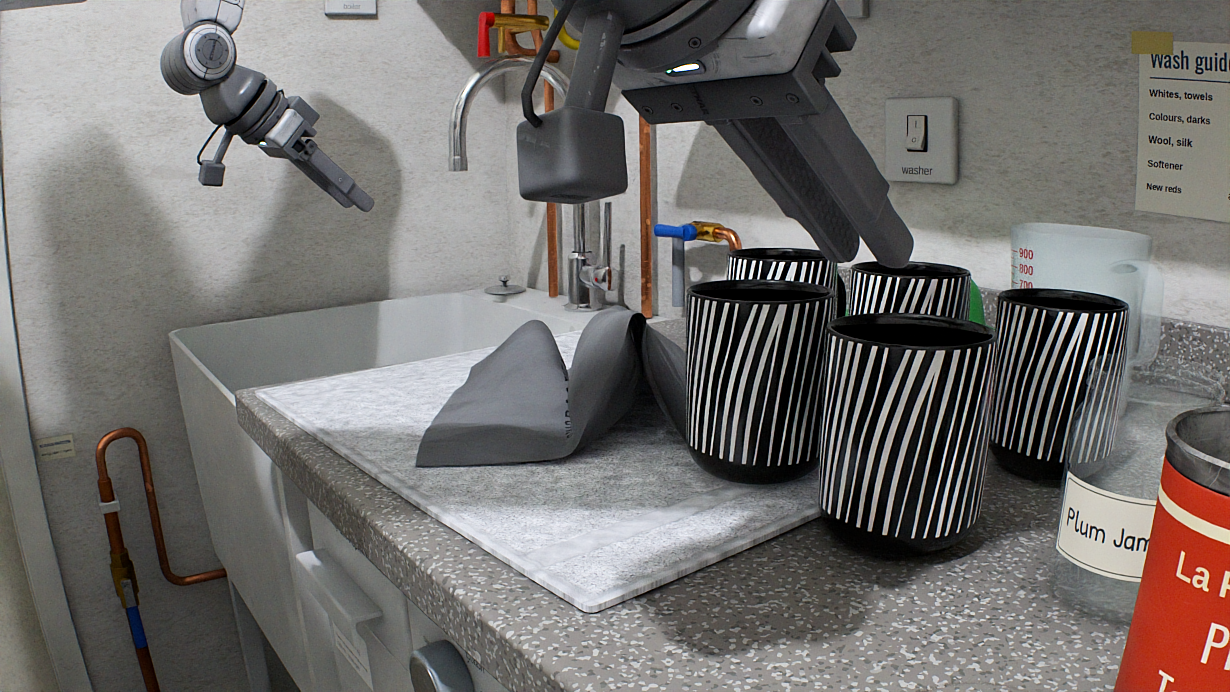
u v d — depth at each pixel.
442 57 1.413
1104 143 0.694
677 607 0.368
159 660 1.276
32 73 1.033
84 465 1.171
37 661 1.233
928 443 0.375
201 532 1.298
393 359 1.415
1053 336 0.460
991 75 0.776
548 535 0.433
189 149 1.197
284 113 0.865
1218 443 0.251
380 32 1.341
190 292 1.236
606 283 1.222
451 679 0.496
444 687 0.493
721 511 0.458
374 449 0.561
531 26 1.192
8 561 1.191
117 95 1.116
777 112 0.293
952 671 0.306
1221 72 0.589
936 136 0.827
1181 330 0.644
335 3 1.275
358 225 1.381
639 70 0.295
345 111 1.333
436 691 0.493
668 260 1.209
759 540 0.426
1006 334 0.488
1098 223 0.712
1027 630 0.329
